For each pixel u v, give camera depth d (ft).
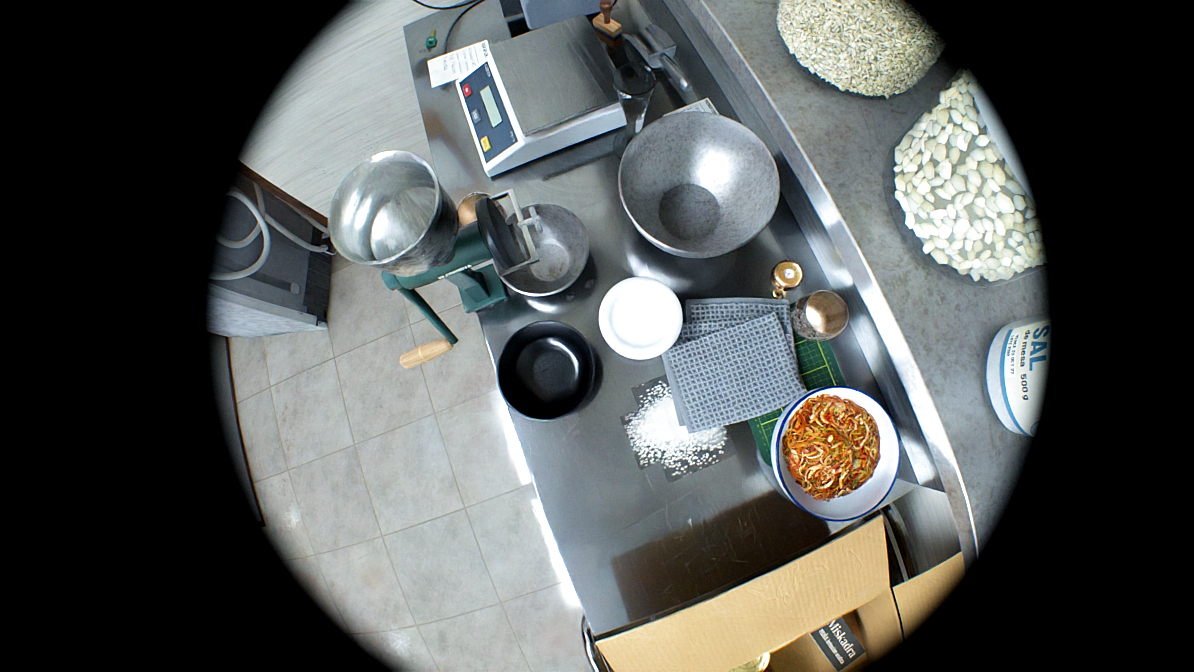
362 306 5.128
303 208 3.849
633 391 1.932
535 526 4.521
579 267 1.974
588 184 2.169
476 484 4.631
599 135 2.234
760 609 1.401
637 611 1.718
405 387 4.890
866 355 1.920
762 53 0.902
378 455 4.714
